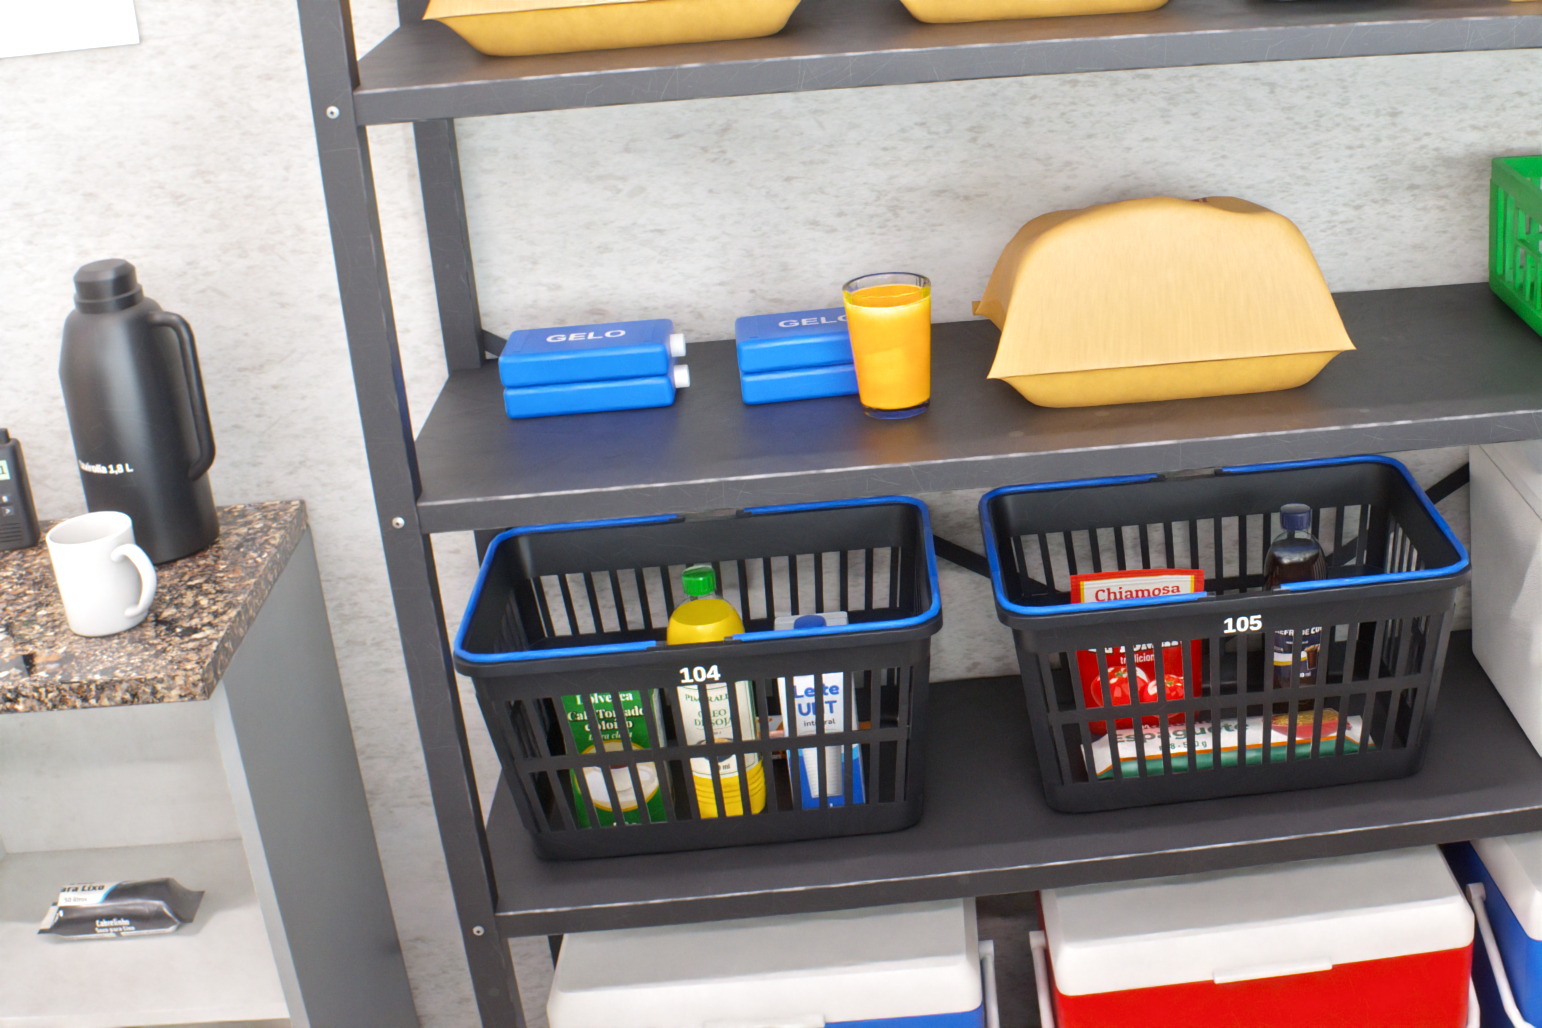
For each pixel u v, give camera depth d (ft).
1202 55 5.506
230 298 6.571
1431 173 7.106
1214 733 6.471
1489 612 7.206
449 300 6.579
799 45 5.488
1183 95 6.874
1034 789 6.698
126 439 6.136
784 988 6.463
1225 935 6.672
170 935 6.551
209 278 6.537
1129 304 6.028
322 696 6.814
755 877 6.225
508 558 6.769
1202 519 7.407
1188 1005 6.707
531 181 6.615
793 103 6.672
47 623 5.906
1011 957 7.910
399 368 5.498
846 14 5.960
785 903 6.176
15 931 6.541
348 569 6.953
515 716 6.443
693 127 6.645
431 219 6.481
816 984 6.475
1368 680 6.476
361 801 7.167
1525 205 6.585
